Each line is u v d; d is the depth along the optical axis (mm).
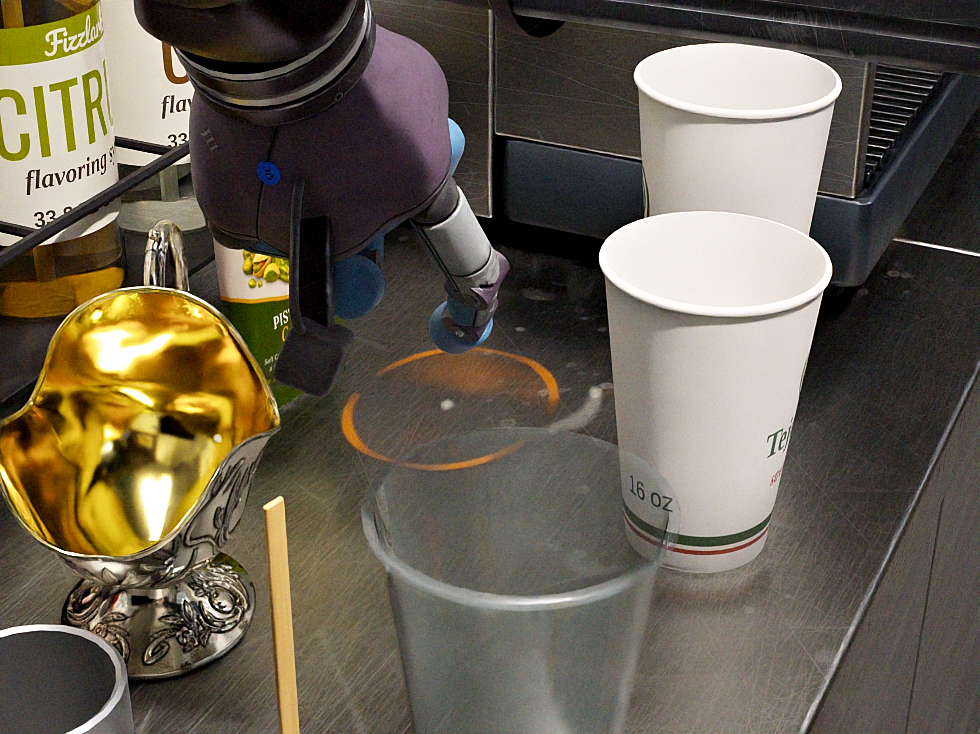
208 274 952
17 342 798
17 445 639
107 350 676
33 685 531
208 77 508
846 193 867
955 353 875
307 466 781
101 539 674
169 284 851
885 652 971
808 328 663
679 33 396
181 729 626
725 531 699
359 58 520
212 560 704
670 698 642
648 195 772
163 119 862
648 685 648
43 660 528
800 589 701
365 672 655
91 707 533
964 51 372
